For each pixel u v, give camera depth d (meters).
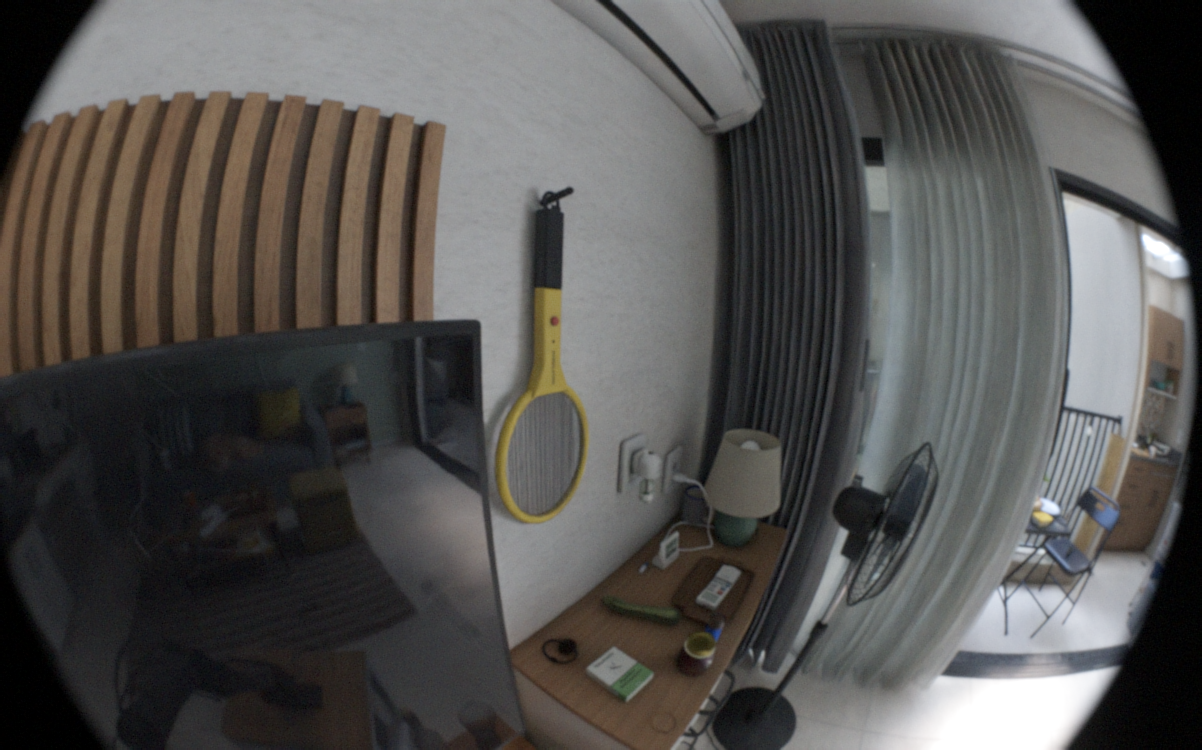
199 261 0.163
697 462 1.123
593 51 0.489
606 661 0.497
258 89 0.160
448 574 0.222
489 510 0.249
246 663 0.094
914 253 0.690
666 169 0.731
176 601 0.069
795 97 0.749
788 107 0.778
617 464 0.722
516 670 0.518
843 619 0.854
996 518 0.510
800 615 0.927
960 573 0.579
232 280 0.186
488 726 0.264
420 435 0.199
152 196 0.104
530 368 0.502
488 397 0.452
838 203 0.758
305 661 0.128
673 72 0.633
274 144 0.183
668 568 0.792
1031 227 0.385
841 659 0.882
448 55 0.304
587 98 0.502
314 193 0.228
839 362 0.869
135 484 0.063
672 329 0.834
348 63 0.221
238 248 0.185
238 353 0.113
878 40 0.549
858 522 0.594
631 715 0.392
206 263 0.170
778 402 0.955
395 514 0.188
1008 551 0.456
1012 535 0.455
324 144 0.221
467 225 0.388
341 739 0.130
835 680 0.851
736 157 0.926
